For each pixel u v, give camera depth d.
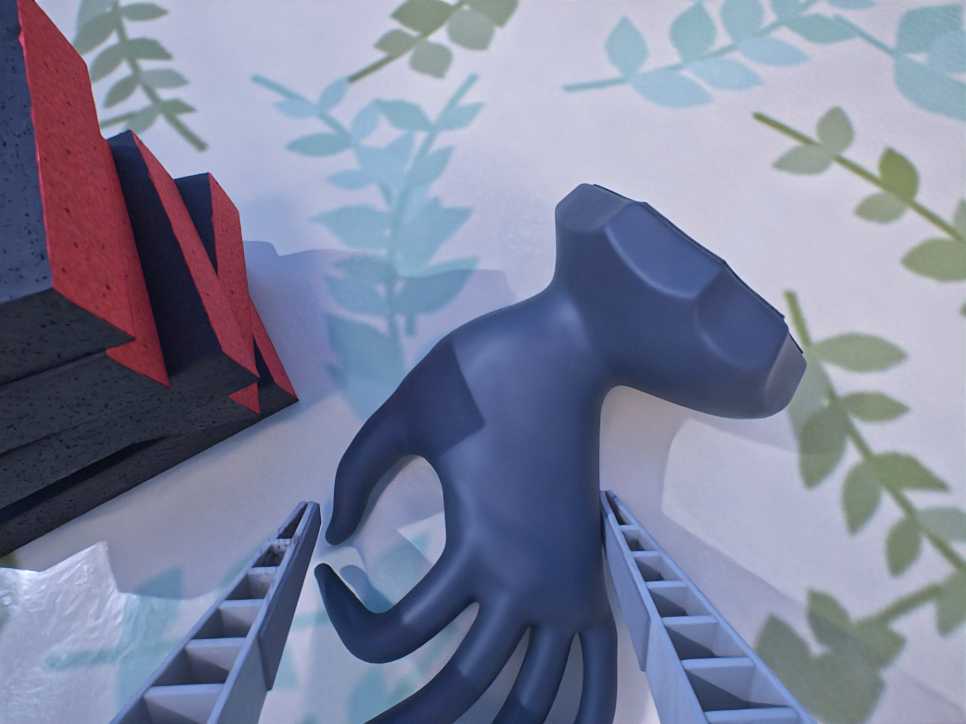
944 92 0.229
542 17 0.245
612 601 0.171
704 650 0.122
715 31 0.241
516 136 0.226
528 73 0.236
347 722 0.162
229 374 0.139
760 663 0.110
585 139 0.225
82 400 0.116
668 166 0.220
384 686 0.165
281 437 0.189
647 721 0.161
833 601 0.170
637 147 0.223
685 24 0.243
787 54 0.236
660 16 0.244
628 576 0.135
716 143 0.223
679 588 0.131
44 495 0.163
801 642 0.166
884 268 0.204
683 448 0.185
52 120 0.105
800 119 0.226
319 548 0.177
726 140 0.223
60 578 0.176
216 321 0.136
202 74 0.239
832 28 0.240
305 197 0.218
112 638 0.170
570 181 0.219
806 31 0.240
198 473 0.185
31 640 0.170
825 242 0.208
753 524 0.177
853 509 0.178
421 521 0.179
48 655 0.169
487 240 0.211
